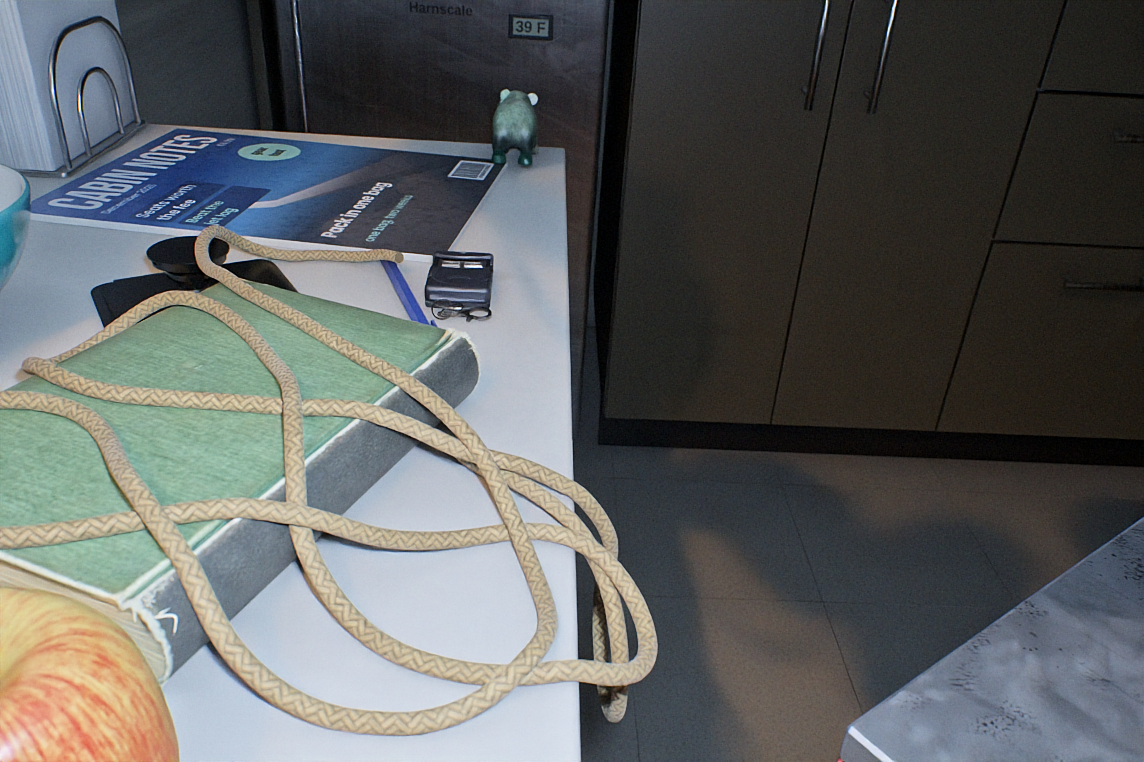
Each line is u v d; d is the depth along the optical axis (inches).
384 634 11.52
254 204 24.64
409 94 54.47
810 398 64.69
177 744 9.18
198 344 15.42
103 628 8.58
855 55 53.32
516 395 17.25
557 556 13.38
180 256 19.05
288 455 12.37
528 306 20.63
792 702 49.37
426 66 53.70
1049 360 63.55
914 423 65.89
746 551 59.92
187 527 11.40
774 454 69.98
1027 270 60.20
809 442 69.84
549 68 53.89
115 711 8.03
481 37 52.98
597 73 54.08
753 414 65.25
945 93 54.49
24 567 10.73
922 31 52.75
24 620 8.39
